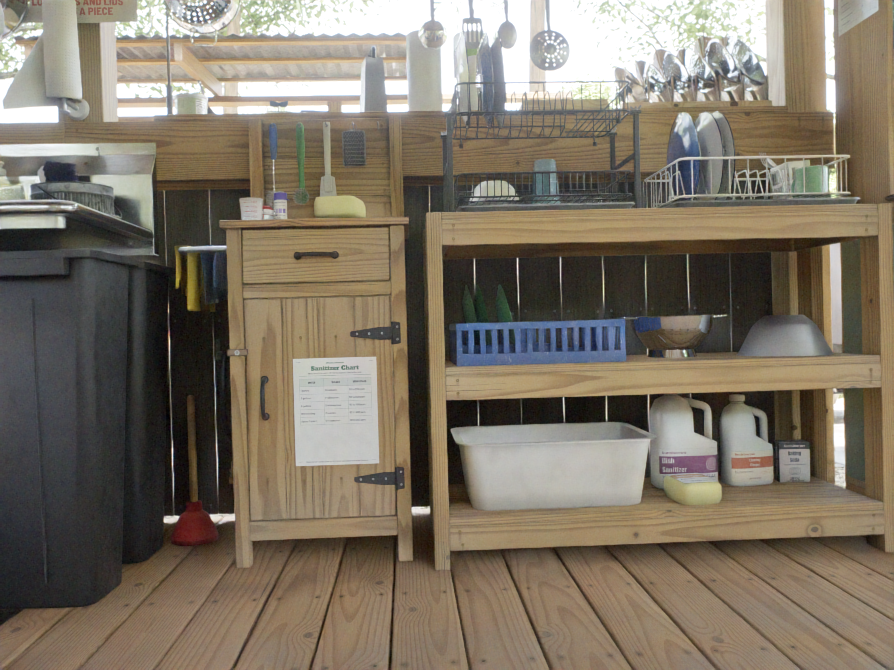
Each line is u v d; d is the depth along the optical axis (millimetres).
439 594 1909
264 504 2161
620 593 1883
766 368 2130
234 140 2546
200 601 1904
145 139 2533
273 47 4504
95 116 2563
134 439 2212
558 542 2109
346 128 2540
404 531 2180
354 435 2170
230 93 14080
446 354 2742
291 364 2161
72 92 2437
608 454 2158
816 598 1817
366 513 2174
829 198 2154
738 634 1622
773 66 2745
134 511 2221
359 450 2171
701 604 1797
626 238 2109
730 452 2403
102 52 2572
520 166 2590
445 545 2095
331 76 5158
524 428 2493
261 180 2510
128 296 2191
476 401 2748
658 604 1817
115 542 2008
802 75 2669
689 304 2780
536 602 1836
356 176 2543
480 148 2583
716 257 2783
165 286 2385
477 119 2442
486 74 2194
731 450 2401
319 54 4665
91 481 1883
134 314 2196
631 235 2110
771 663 1482
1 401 1859
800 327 2247
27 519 1872
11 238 2122
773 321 2281
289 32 15050
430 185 2734
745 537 2132
